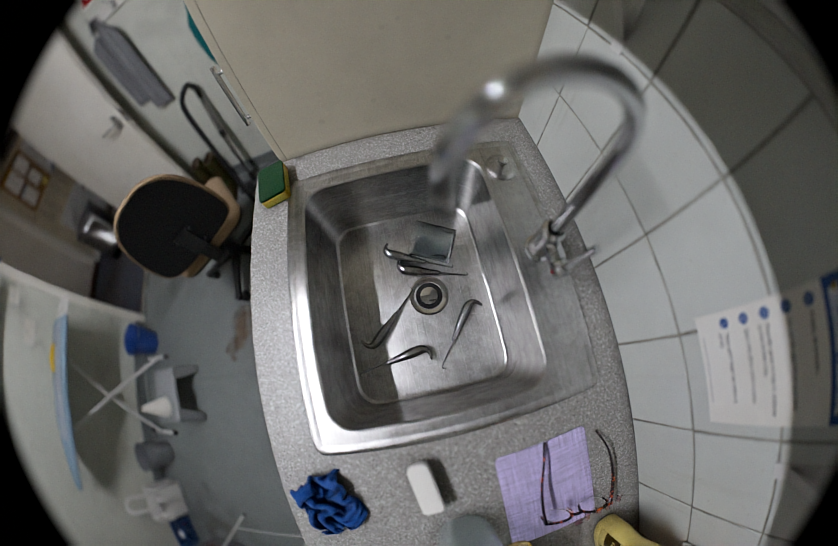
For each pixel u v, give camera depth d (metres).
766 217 0.109
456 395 0.481
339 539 0.300
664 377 0.285
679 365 0.255
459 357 0.565
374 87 0.419
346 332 0.572
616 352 0.399
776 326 0.104
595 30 0.230
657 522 0.231
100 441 0.535
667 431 0.266
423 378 0.552
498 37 0.348
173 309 1.321
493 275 0.570
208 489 0.965
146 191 0.490
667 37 0.136
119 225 0.445
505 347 0.568
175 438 1.050
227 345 1.267
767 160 0.090
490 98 0.128
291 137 0.471
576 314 0.418
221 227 0.912
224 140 1.295
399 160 0.511
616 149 0.198
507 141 0.534
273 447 0.351
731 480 0.119
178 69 0.688
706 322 0.206
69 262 1.012
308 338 0.407
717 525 0.105
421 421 0.371
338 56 0.334
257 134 1.379
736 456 0.126
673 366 0.267
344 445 0.357
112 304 1.312
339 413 0.403
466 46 0.364
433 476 0.327
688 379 0.237
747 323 0.144
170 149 1.107
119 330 1.006
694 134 0.171
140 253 0.579
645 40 0.167
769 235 0.109
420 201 0.625
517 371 0.488
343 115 0.463
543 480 0.309
